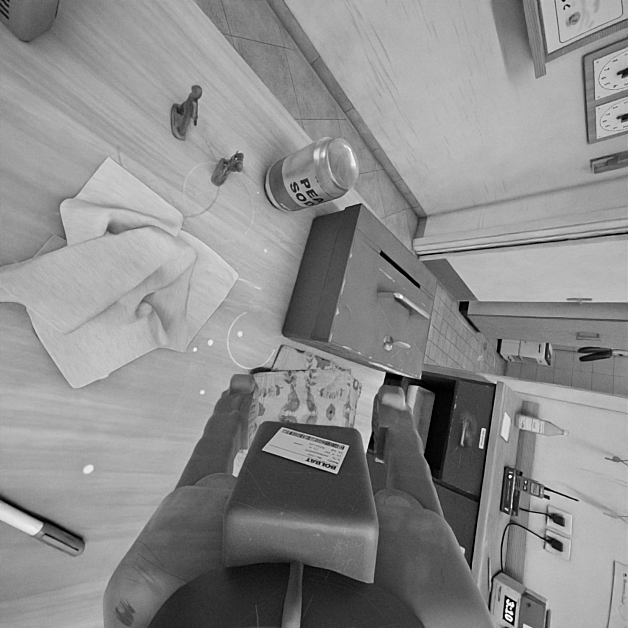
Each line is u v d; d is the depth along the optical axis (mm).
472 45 1398
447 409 1879
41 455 254
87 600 280
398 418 167
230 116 364
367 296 413
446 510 1329
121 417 293
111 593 66
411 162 2112
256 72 1451
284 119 421
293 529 58
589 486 1379
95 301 250
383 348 444
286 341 435
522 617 1191
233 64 365
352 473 71
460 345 3425
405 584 67
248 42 1417
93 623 283
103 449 283
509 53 1386
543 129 1645
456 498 1322
